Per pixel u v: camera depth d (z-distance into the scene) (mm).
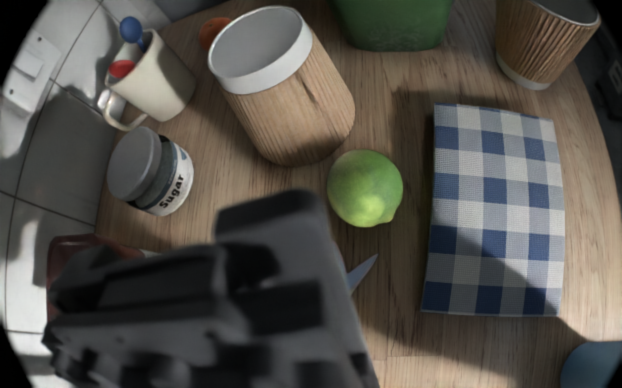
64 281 53
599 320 160
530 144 203
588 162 198
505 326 190
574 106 213
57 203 265
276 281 59
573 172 202
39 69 187
